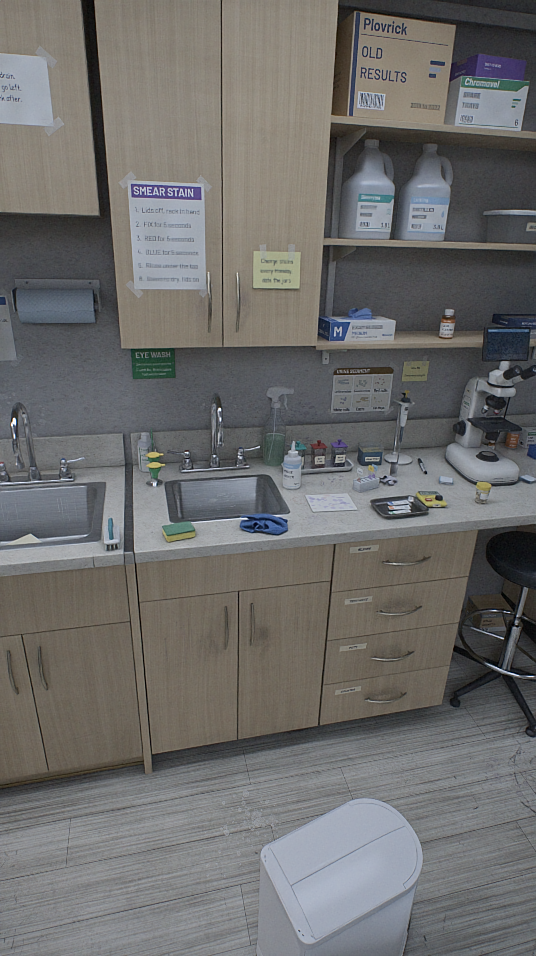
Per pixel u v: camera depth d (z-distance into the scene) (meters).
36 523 1.900
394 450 2.206
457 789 1.889
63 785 1.861
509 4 1.750
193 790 1.859
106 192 1.712
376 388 2.191
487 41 1.779
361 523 1.707
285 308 1.654
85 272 1.789
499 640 2.596
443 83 1.584
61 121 1.344
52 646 1.612
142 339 1.597
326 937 1.138
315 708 1.967
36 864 1.627
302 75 1.420
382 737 2.077
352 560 1.733
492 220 1.919
